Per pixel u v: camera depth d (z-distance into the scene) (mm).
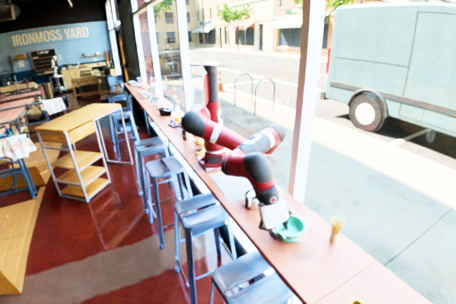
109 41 10773
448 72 3314
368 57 4471
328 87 5504
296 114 1143
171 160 2345
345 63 4959
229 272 1216
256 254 1311
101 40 10603
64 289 1893
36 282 1931
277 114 6058
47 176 3603
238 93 8322
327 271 846
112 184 3383
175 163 2287
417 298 709
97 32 10404
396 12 3777
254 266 1244
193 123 1260
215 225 1594
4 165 3982
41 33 9384
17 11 7518
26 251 2226
